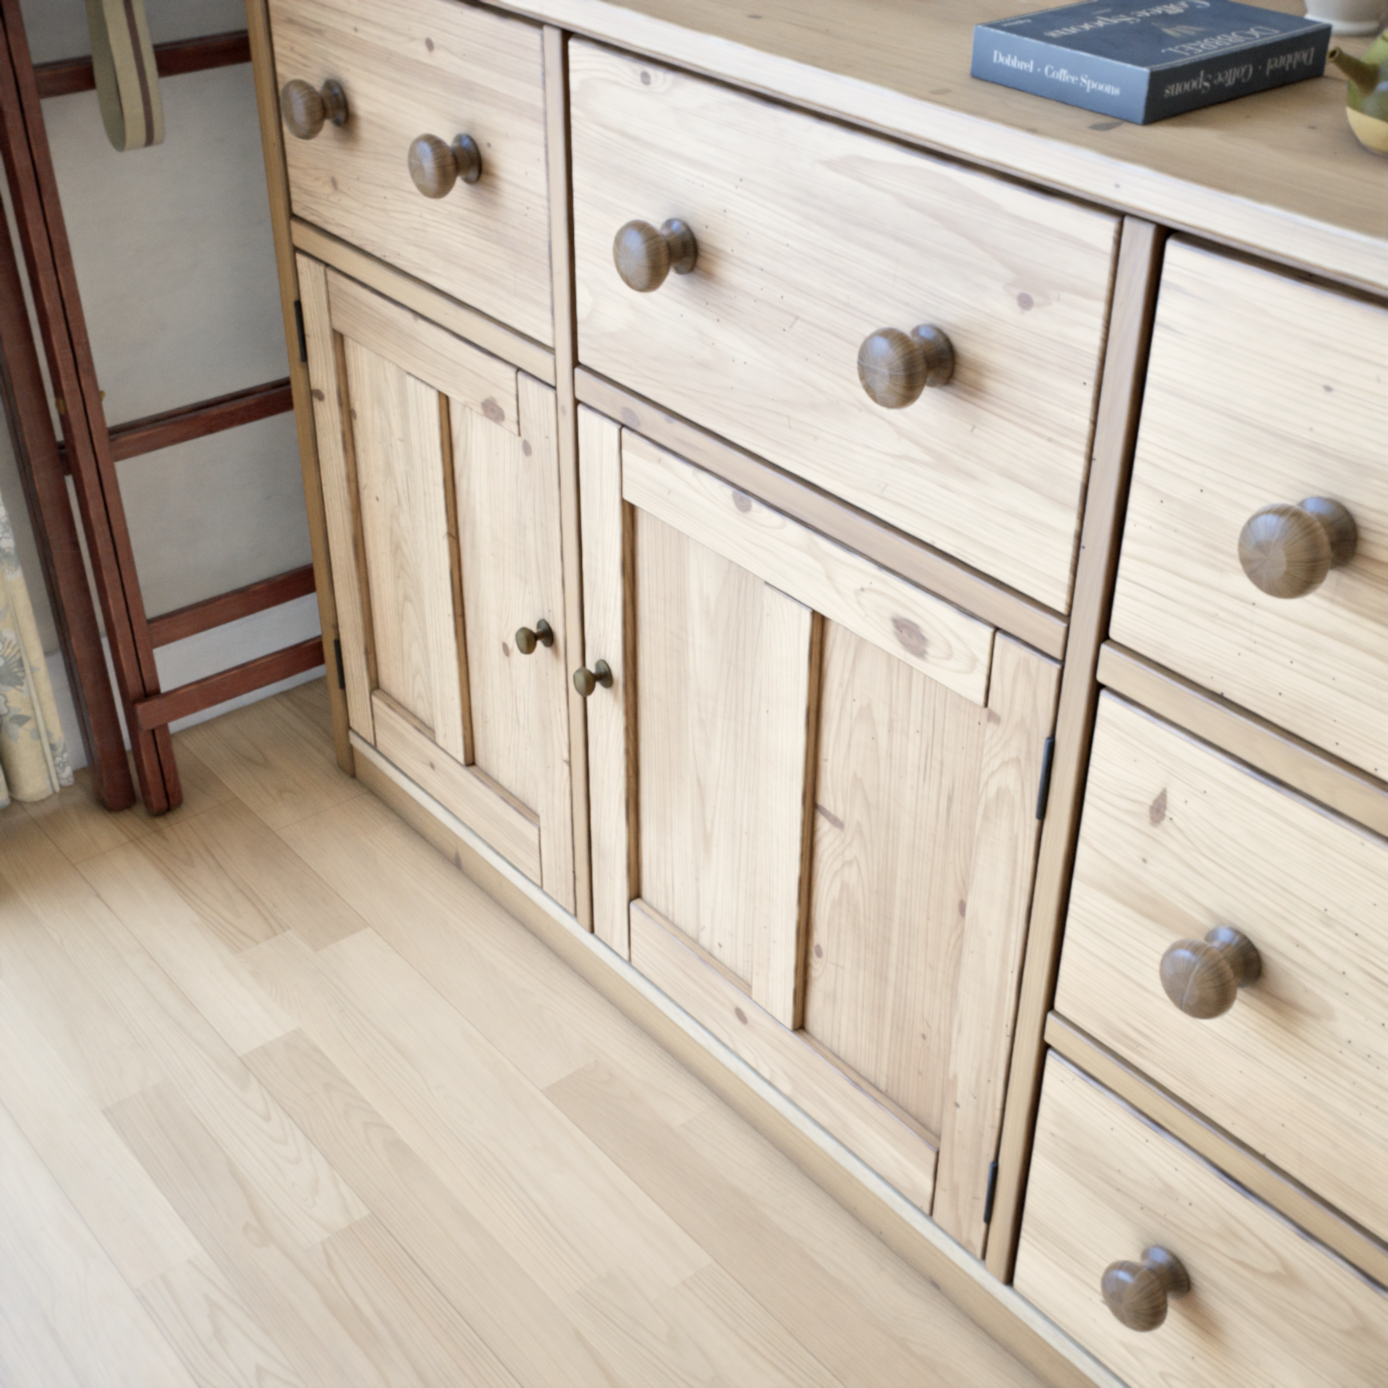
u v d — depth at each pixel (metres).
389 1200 1.629
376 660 2.022
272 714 2.271
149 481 2.091
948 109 1.054
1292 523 0.946
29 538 2.027
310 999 1.845
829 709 1.404
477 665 1.837
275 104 1.737
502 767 1.871
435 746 1.951
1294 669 1.032
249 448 2.156
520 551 1.690
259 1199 1.629
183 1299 1.539
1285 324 0.959
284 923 1.942
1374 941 1.054
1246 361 0.986
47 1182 1.644
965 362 1.149
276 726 2.249
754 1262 1.574
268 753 2.201
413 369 1.706
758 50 1.160
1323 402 0.958
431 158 1.470
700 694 1.537
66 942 1.915
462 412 1.686
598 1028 1.812
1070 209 1.044
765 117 1.215
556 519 1.597
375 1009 1.833
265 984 1.863
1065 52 1.043
